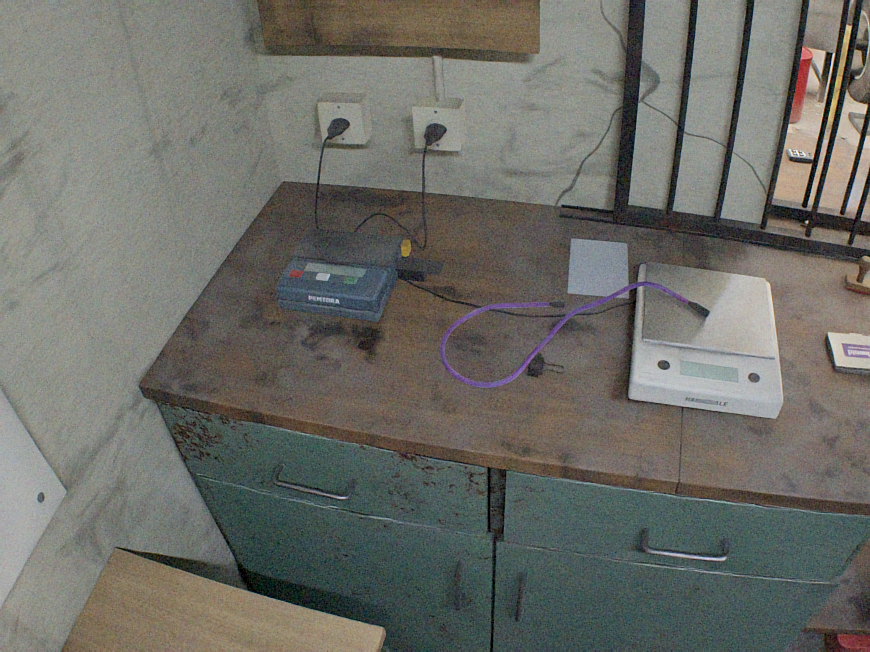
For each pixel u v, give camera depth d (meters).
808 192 1.237
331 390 1.037
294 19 1.151
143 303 1.062
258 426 1.045
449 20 1.089
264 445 1.076
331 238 1.208
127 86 0.932
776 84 1.054
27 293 0.806
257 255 1.284
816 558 0.927
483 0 1.051
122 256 0.993
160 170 1.052
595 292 1.155
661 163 1.221
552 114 1.218
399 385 1.036
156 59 0.984
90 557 0.976
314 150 1.400
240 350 1.108
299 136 1.385
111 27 0.866
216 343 1.123
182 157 1.105
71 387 0.913
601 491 0.937
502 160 1.308
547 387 1.016
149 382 1.068
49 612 0.879
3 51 0.686
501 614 1.264
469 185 1.364
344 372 1.061
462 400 1.009
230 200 1.280
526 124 1.245
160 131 1.033
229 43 1.175
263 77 1.312
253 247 1.302
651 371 0.963
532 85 1.191
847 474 0.857
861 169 1.413
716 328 1.003
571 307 1.133
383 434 0.974
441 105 1.227
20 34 0.705
